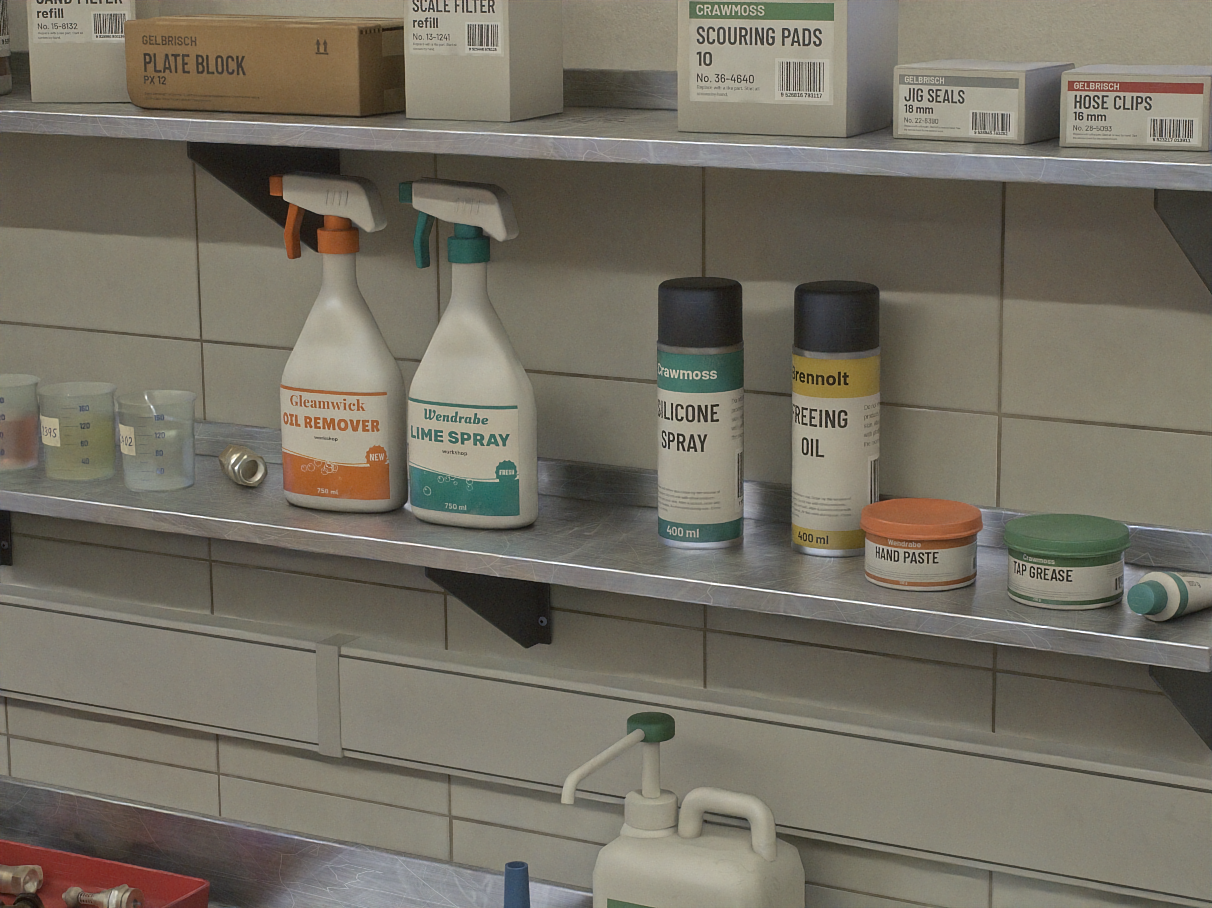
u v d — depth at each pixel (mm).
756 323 2188
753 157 1915
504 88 2082
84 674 2559
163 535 2526
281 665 2443
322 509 2252
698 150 1935
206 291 2451
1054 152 1833
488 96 2090
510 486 2169
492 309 2172
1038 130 1898
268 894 2522
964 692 2158
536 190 2265
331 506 2245
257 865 2522
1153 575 1900
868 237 2127
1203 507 2036
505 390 2156
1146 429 2047
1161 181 1776
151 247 2472
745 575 2035
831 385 2058
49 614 2566
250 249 2418
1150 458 2049
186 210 2445
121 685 2539
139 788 2598
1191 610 1911
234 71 2179
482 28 2080
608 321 2255
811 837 2214
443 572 2197
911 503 2040
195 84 2199
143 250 2477
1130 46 2005
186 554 2517
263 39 2162
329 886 2486
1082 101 1851
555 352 2285
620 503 2265
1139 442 2051
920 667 2173
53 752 2643
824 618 1977
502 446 2162
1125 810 2073
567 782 2071
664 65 2193
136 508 2273
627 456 2269
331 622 2451
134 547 2546
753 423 2206
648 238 2223
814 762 2196
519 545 2131
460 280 2162
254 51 2168
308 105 2154
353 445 2227
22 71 2489
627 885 2155
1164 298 2021
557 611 2332
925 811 2156
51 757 2646
